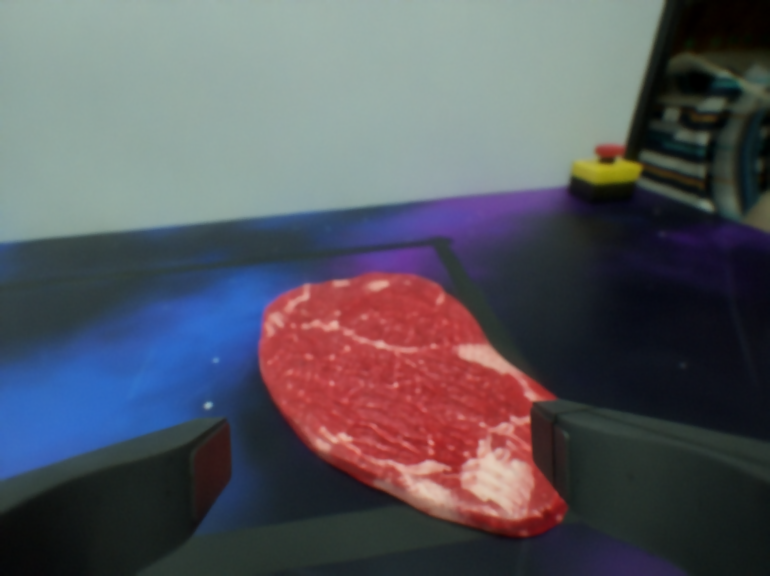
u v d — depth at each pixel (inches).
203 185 22.07
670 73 33.06
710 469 2.33
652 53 21.08
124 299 15.33
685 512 2.49
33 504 2.20
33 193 21.15
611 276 14.42
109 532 2.60
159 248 19.98
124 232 22.62
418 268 16.04
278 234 20.65
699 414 8.72
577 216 20.12
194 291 15.54
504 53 20.35
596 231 18.23
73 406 10.24
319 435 8.20
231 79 19.42
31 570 2.17
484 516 6.52
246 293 15.11
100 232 22.78
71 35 17.68
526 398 8.64
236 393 10.27
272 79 19.65
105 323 13.83
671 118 31.58
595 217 19.82
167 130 20.30
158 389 10.61
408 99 20.98
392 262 16.71
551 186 24.88
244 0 17.79
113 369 11.50
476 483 6.98
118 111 19.55
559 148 23.57
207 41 18.45
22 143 19.78
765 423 8.40
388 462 7.49
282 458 8.42
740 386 9.36
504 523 6.43
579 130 23.12
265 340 11.30
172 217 22.84
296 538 6.93
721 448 2.41
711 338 10.98
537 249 16.91
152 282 16.52
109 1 17.21
